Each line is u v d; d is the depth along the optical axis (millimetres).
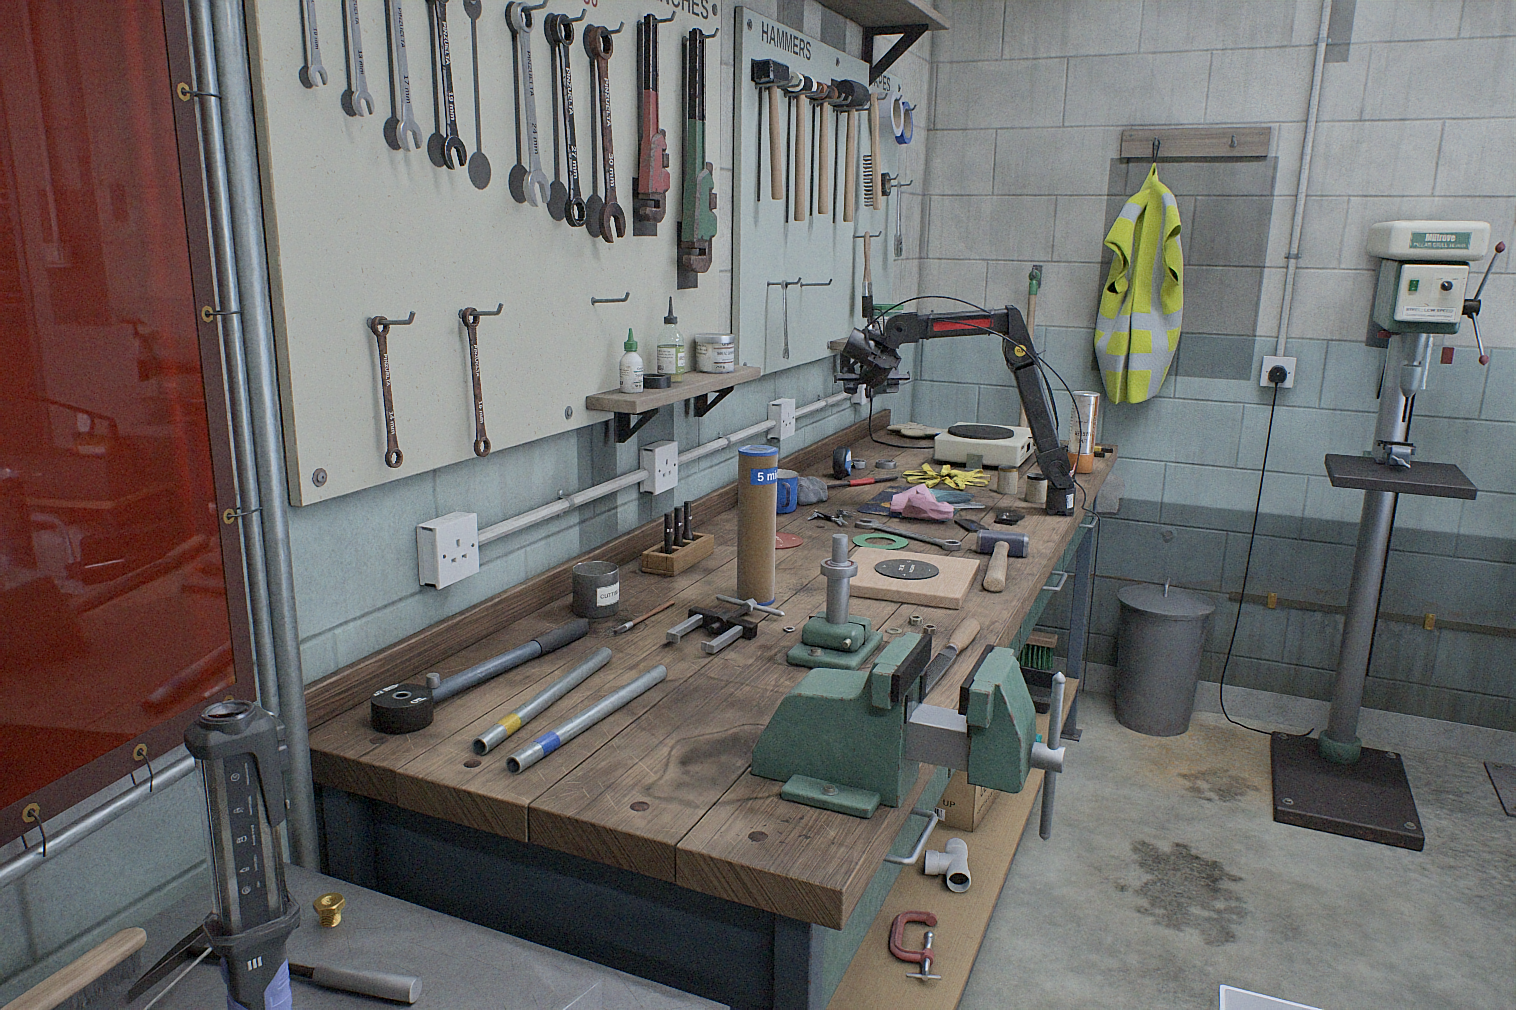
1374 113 2969
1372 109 2969
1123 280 3238
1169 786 3019
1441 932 2402
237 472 1101
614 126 1748
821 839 1078
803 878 1013
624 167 1790
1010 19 3290
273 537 1139
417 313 1378
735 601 1705
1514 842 2766
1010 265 3449
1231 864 2649
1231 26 3061
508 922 1278
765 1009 1151
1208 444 3327
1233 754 3212
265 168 1151
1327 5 2940
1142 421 3390
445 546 1457
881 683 1086
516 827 1144
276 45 1136
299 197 1186
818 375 2804
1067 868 2621
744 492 1698
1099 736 3313
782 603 1760
